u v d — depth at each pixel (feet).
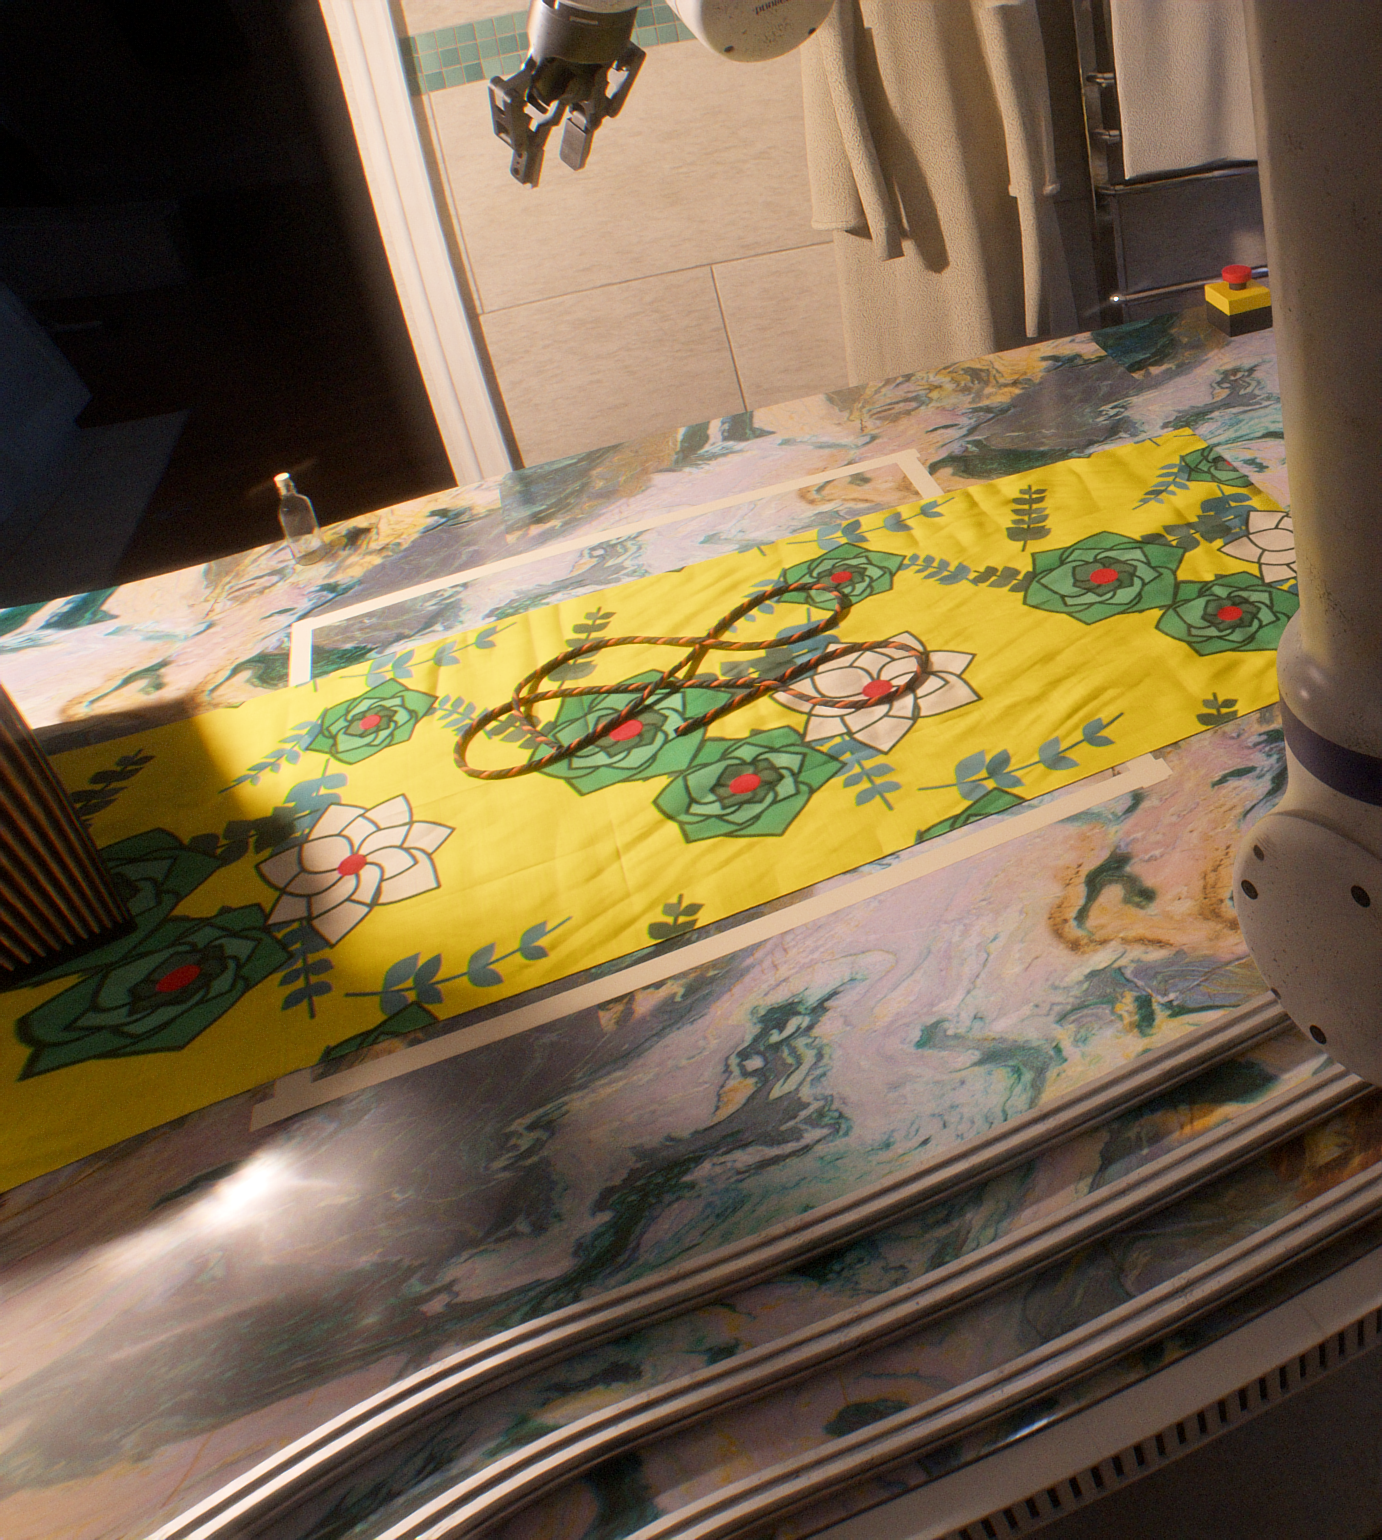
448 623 4.238
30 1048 2.824
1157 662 4.036
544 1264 2.406
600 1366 2.240
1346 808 2.012
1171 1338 2.358
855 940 3.148
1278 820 2.128
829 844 3.408
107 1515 2.133
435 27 5.134
